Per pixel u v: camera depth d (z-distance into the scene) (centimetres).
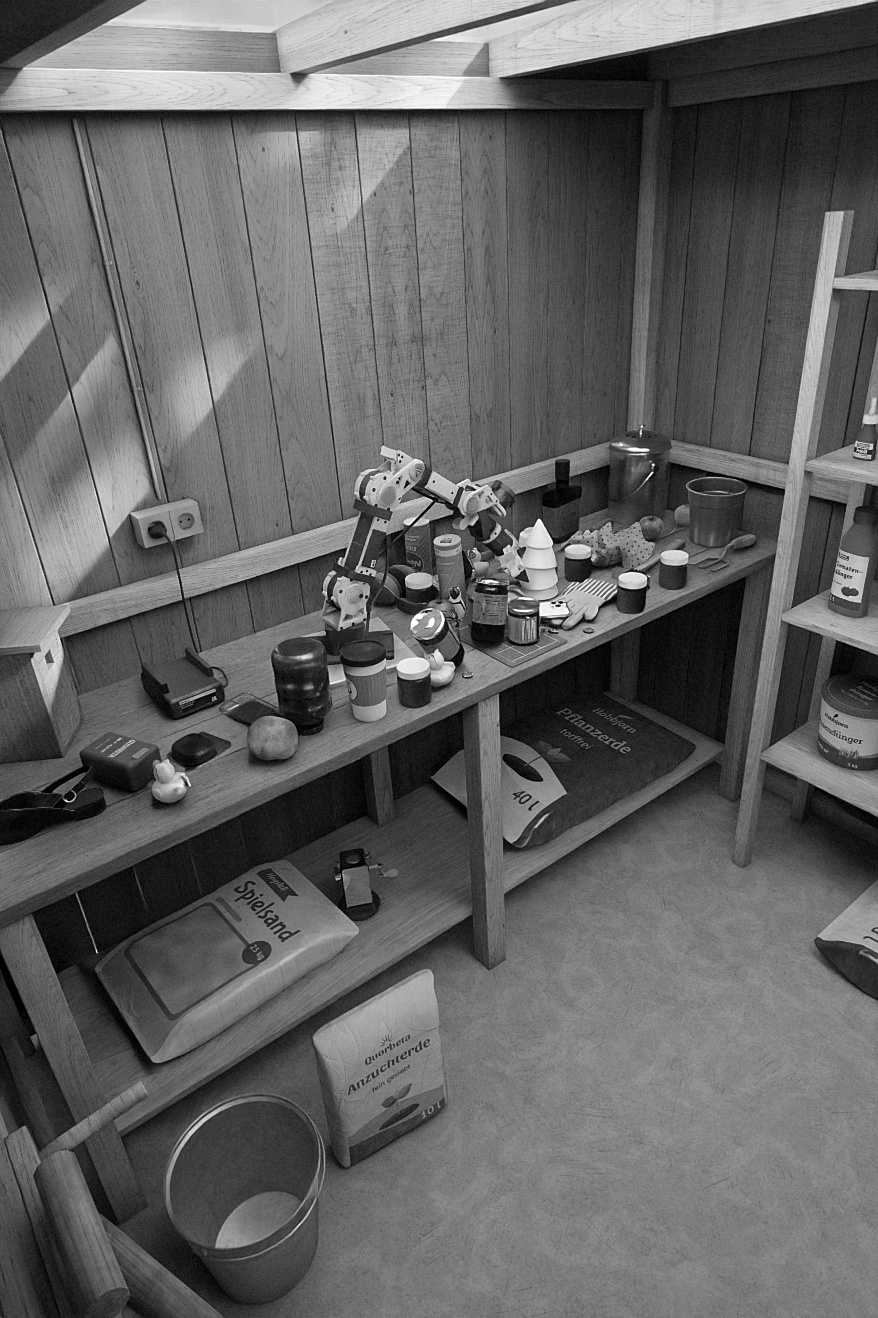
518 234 218.0
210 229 171.7
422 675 170.2
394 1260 163.9
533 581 211.8
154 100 154.6
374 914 218.1
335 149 181.5
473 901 216.3
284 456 199.8
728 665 276.9
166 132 160.7
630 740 260.3
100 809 148.6
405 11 137.0
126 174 159.1
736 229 225.0
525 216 217.4
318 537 209.3
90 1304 60.1
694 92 218.0
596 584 215.2
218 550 197.9
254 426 192.5
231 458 191.9
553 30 179.6
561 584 222.3
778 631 212.2
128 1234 170.8
